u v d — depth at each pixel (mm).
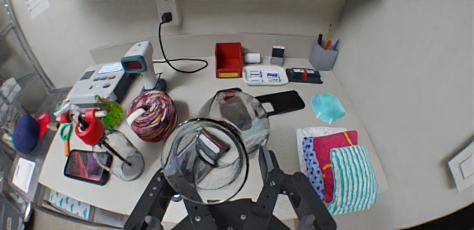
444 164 164
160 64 617
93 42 536
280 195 326
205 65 602
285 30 597
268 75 572
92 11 432
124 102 481
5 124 566
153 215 94
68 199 525
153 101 383
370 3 363
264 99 493
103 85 436
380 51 369
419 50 233
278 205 312
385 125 368
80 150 331
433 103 209
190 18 540
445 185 149
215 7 517
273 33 602
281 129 439
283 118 463
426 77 224
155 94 394
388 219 293
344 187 283
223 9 525
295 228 958
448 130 165
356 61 487
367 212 388
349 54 521
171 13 483
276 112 462
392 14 291
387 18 314
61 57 540
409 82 278
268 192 105
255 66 581
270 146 405
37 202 236
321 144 346
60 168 300
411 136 273
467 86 115
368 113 443
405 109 296
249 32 596
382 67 370
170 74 575
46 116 471
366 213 391
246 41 610
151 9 490
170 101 391
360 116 483
